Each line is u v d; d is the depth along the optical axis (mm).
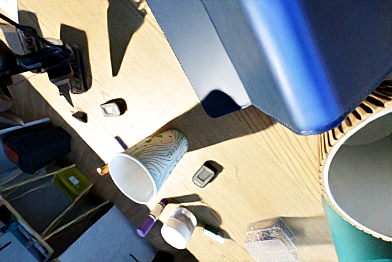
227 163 268
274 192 253
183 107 260
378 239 133
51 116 1981
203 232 353
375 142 172
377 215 115
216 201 315
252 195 273
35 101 1998
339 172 145
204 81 208
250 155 245
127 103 309
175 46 212
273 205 263
